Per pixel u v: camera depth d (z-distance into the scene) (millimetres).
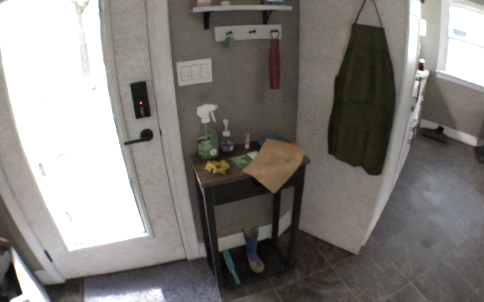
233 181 1214
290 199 1932
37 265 1364
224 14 1140
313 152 1655
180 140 1342
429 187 2321
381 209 1885
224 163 1250
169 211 1530
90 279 1533
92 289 1458
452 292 1271
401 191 2309
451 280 1357
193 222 1603
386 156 1342
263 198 1726
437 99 3298
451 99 3135
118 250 1533
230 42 1214
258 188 1245
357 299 1405
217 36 1159
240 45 1237
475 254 1488
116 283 1525
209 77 1257
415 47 1360
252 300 1474
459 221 1842
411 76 1403
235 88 1333
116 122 1201
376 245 1775
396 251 1695
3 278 1038
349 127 1380
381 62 1127
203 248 1735
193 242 1680
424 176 2496
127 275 1602
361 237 1647
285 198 1859
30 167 1103
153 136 1299
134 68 1118
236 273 1656
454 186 2290
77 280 1517
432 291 1328
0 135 972
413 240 1760
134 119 1226
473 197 2091
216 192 1211
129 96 1168
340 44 1264
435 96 3304
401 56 1080
